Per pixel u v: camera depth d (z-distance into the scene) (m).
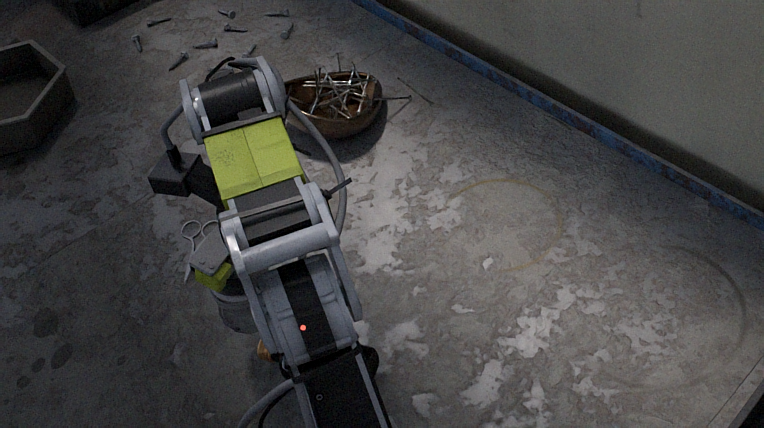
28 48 1.371
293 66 1.435
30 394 0.922
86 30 1.506
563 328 1.044
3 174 1.210
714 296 1.084
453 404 0.956
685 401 0.964
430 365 0.997
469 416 0.945
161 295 1.056
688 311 1.065
